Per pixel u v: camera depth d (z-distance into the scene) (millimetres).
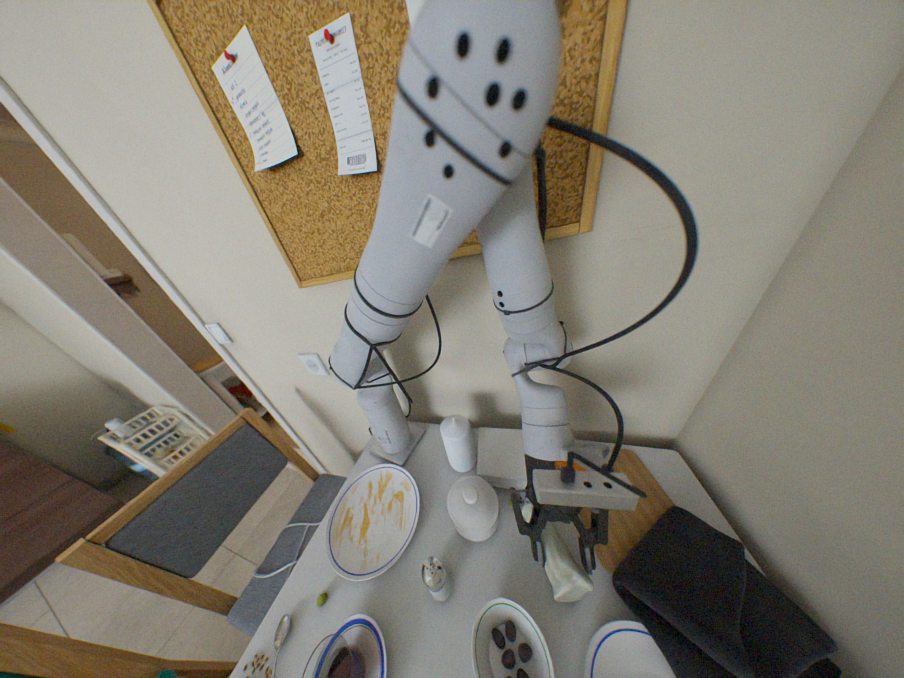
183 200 516
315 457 1222
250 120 367
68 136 514
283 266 536
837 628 241
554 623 295
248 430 702
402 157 131
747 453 329
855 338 224
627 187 286
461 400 610
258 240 515
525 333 277
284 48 304
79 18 370
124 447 1241
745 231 277
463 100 105
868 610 220
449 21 91
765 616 252
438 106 109
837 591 241
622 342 396
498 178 131
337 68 298
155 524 506
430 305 323
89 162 538
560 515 317
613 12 213
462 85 101
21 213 973
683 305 338
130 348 1246
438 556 382
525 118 110
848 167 226
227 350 851
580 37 229
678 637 247
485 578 346
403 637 313
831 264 240
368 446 625
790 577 281
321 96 321
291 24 288
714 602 259
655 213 292
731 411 352
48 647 419
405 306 243
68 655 435
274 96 338
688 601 259
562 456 301
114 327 1197
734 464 349
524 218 206
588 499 212
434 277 214
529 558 354
